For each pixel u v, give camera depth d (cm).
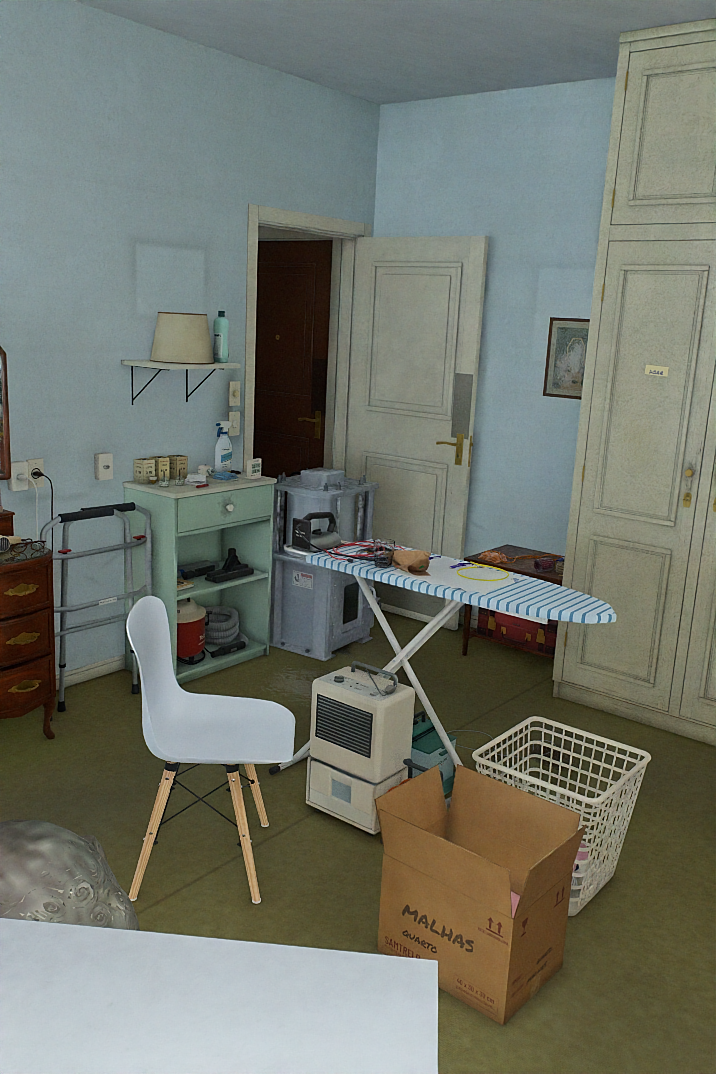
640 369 387.4
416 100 504.2
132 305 414.3
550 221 467.7
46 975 86.1
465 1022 234.0
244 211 455.4
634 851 313.6
